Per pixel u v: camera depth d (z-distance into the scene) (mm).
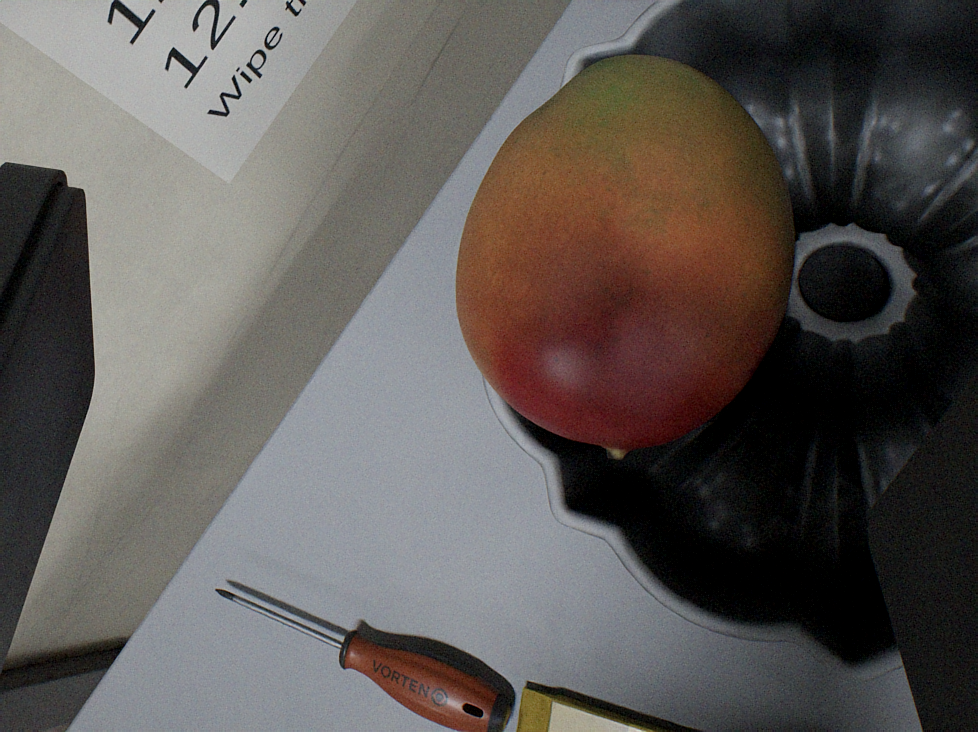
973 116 458
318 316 744
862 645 377
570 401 374
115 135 477
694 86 394
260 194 597
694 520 465
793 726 444
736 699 455
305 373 781
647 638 475
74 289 100
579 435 385
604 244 365
